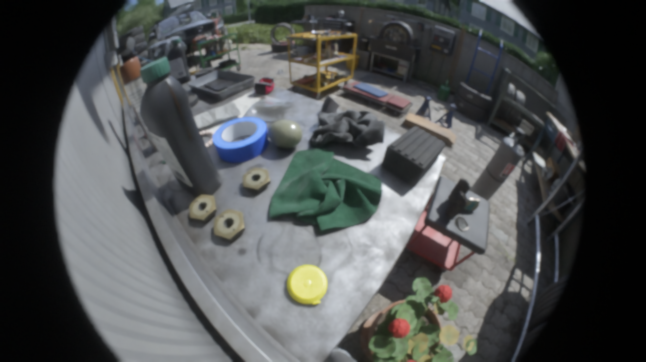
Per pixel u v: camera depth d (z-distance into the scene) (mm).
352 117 441
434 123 1990
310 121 479
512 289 845
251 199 318
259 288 226
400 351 445
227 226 281
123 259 111
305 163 371
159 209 228
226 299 201
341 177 317
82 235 64
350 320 202
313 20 3694
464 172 1605
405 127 2050
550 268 834
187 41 3569
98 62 243
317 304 216
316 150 386
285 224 289
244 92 615
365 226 289
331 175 323
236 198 319
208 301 159
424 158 315
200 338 134
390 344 456
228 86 660
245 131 431
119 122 423
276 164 374
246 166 370
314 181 295
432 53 2711
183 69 710
